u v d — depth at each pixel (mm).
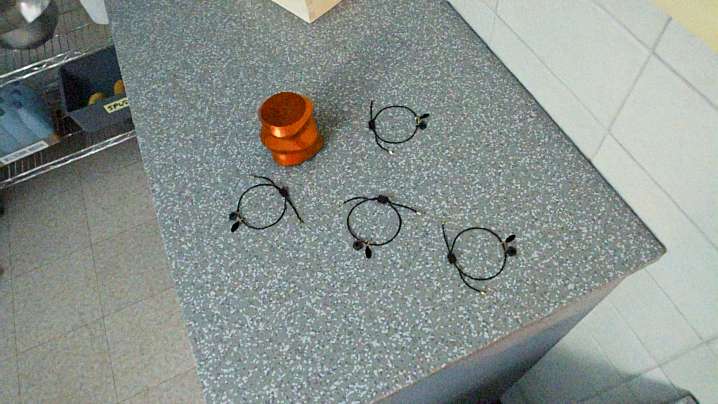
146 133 629
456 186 550
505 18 599
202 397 1476
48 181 1956
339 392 447
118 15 762
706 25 355
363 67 658
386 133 597
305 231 536
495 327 466
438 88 627
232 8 746
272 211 553
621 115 480
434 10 705
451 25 686
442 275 497
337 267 511
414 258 509
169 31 731
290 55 681
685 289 494
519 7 563
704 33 359
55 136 1817
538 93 600
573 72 522
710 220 427
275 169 582
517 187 543
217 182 580
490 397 1203
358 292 495
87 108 1748
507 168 556
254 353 472
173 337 1580
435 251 511
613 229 507
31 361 1575
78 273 1729
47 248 1793
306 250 524
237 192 570
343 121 612
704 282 464
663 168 456
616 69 461
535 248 504
